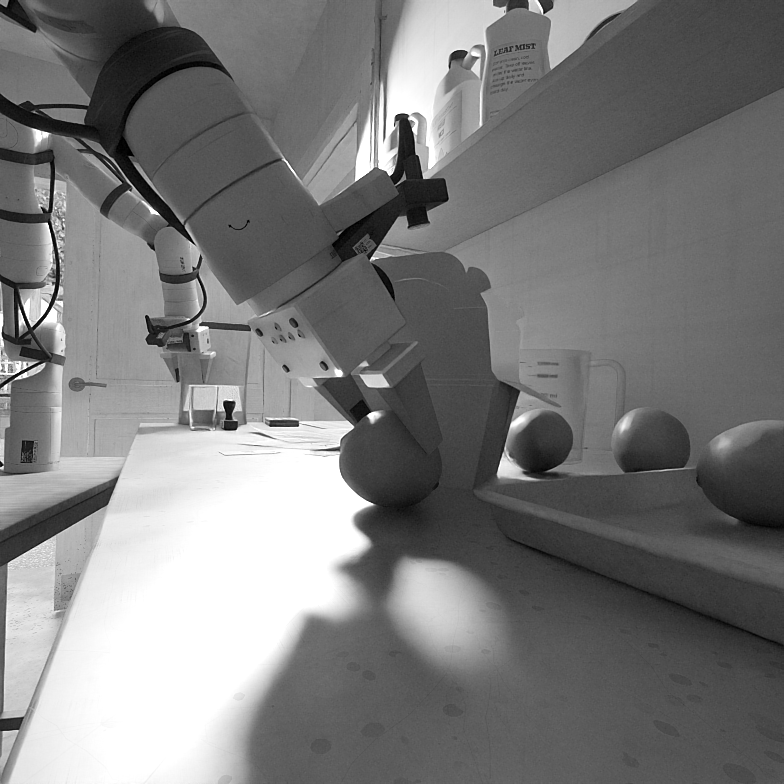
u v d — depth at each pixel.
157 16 0.253
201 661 0.139
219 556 0.228
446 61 1.233
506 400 0.443
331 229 0.287
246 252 0.260
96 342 2.206
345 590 0.192
